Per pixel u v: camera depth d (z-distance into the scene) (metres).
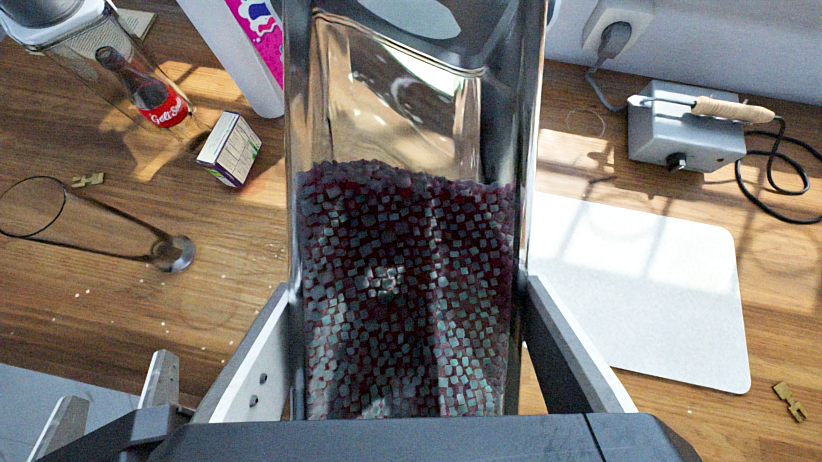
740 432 0.391
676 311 0.431
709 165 0.477
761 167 0.511
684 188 0.497
